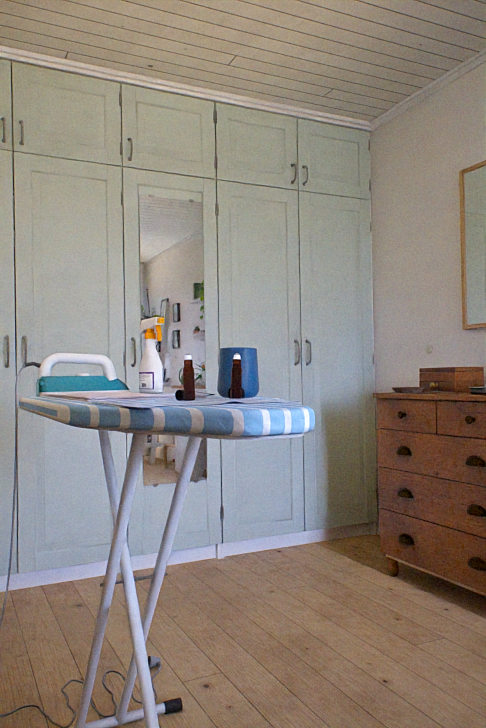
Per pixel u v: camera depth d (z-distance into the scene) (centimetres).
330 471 349.4
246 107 332.3
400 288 345.7
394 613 243.6
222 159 324.9
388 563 289.3
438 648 212.2
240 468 325.2
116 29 265.6
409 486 271.4
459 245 305.7
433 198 321.9
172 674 196.7
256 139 334.1
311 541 348.5
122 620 241.4
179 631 229.8
